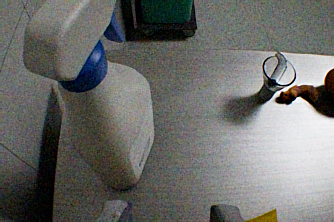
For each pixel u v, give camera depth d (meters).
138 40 1.627
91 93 0.174
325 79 0.397
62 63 0.127
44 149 0.456
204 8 1.768
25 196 0.367
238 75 0.429
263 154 0.368
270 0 1.842
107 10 0.155
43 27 0.121
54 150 0.505
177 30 1.668
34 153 0.413
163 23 1.536
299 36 1.682
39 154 0.433
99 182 0.349
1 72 0.313
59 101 0.540
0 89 0.312
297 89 0.403
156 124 0.389
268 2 1.829
